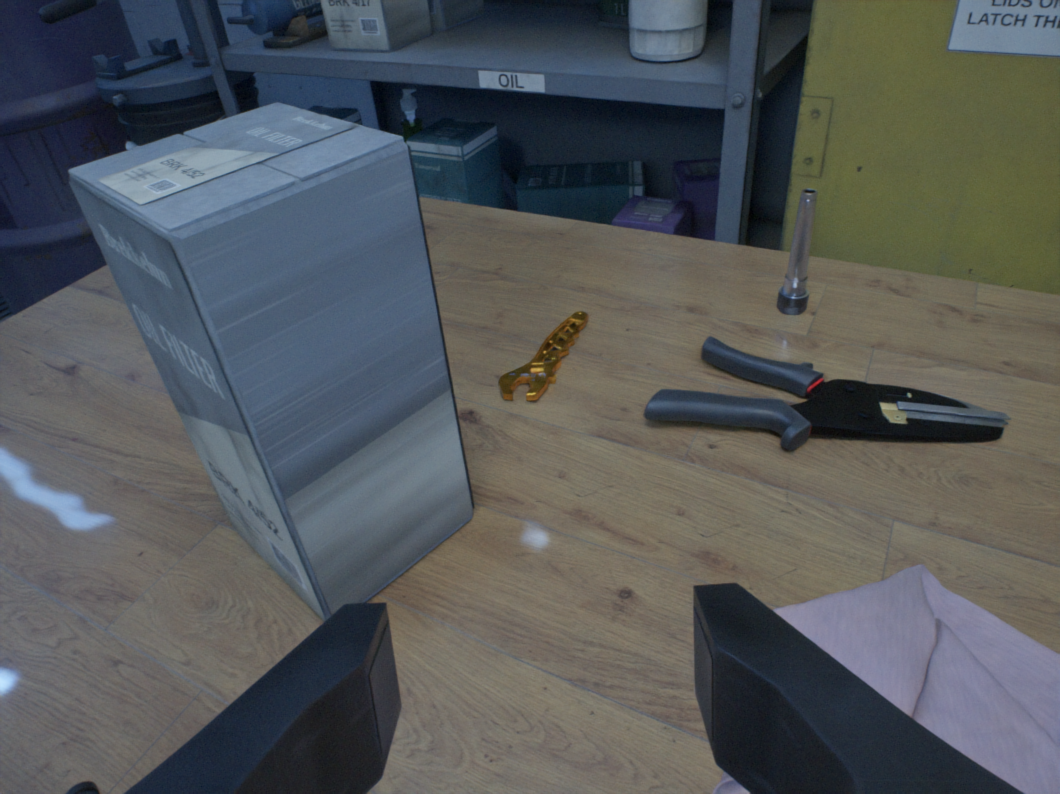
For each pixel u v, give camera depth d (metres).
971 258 0.815
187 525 0.542
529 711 0.407
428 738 0.399
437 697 0.418
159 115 1.478
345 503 0.423
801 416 0.553
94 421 0.655
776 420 0.558
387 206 0.365
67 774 0.397
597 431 0.589
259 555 0.514
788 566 0.470
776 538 0.488
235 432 0.376
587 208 1.368
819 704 0.110
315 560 0.423
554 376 0.638
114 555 0.524
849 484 0.521
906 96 0.758
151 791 0.103
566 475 0.552
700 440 0.570
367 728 0.131
